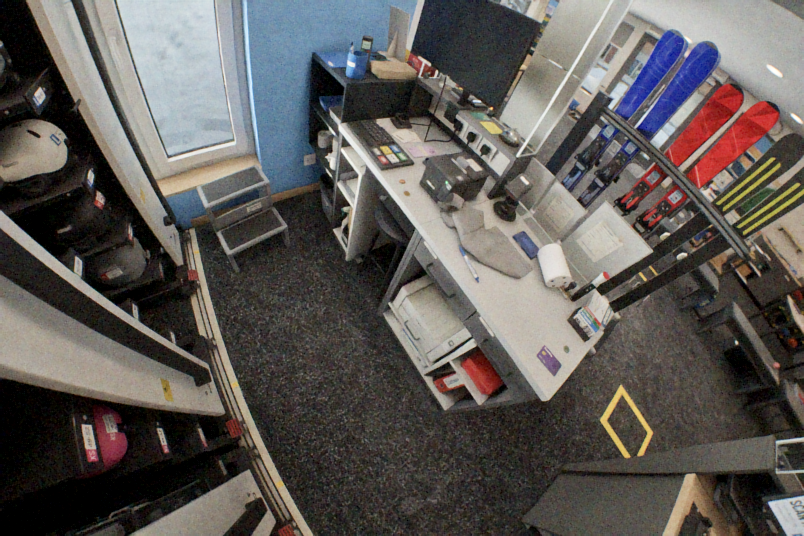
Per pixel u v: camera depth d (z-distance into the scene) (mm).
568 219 888
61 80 484
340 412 1209
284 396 1188
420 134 1220
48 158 493
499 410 1370
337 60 1116
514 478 1155
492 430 1297
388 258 1792
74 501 490
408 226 991
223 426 978
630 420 1452
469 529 976
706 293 1989
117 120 779
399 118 1197
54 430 285
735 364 1978
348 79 1010
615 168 1071
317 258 1673
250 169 1433
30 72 411
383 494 1024
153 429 546
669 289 2446
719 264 2781
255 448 1005
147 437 537
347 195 1361
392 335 1505
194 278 1277
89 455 296
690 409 1583
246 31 949
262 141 1429
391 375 1374
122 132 821
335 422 1176
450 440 1232
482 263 855
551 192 916
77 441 288
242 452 940
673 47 670
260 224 1476
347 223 1652
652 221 989
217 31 962
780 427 1629
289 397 1191
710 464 552
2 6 270
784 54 1037
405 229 1015
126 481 607
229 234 1391
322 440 1114
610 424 1416
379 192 1084
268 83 1180
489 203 1041
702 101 3286
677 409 1564
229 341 1263
